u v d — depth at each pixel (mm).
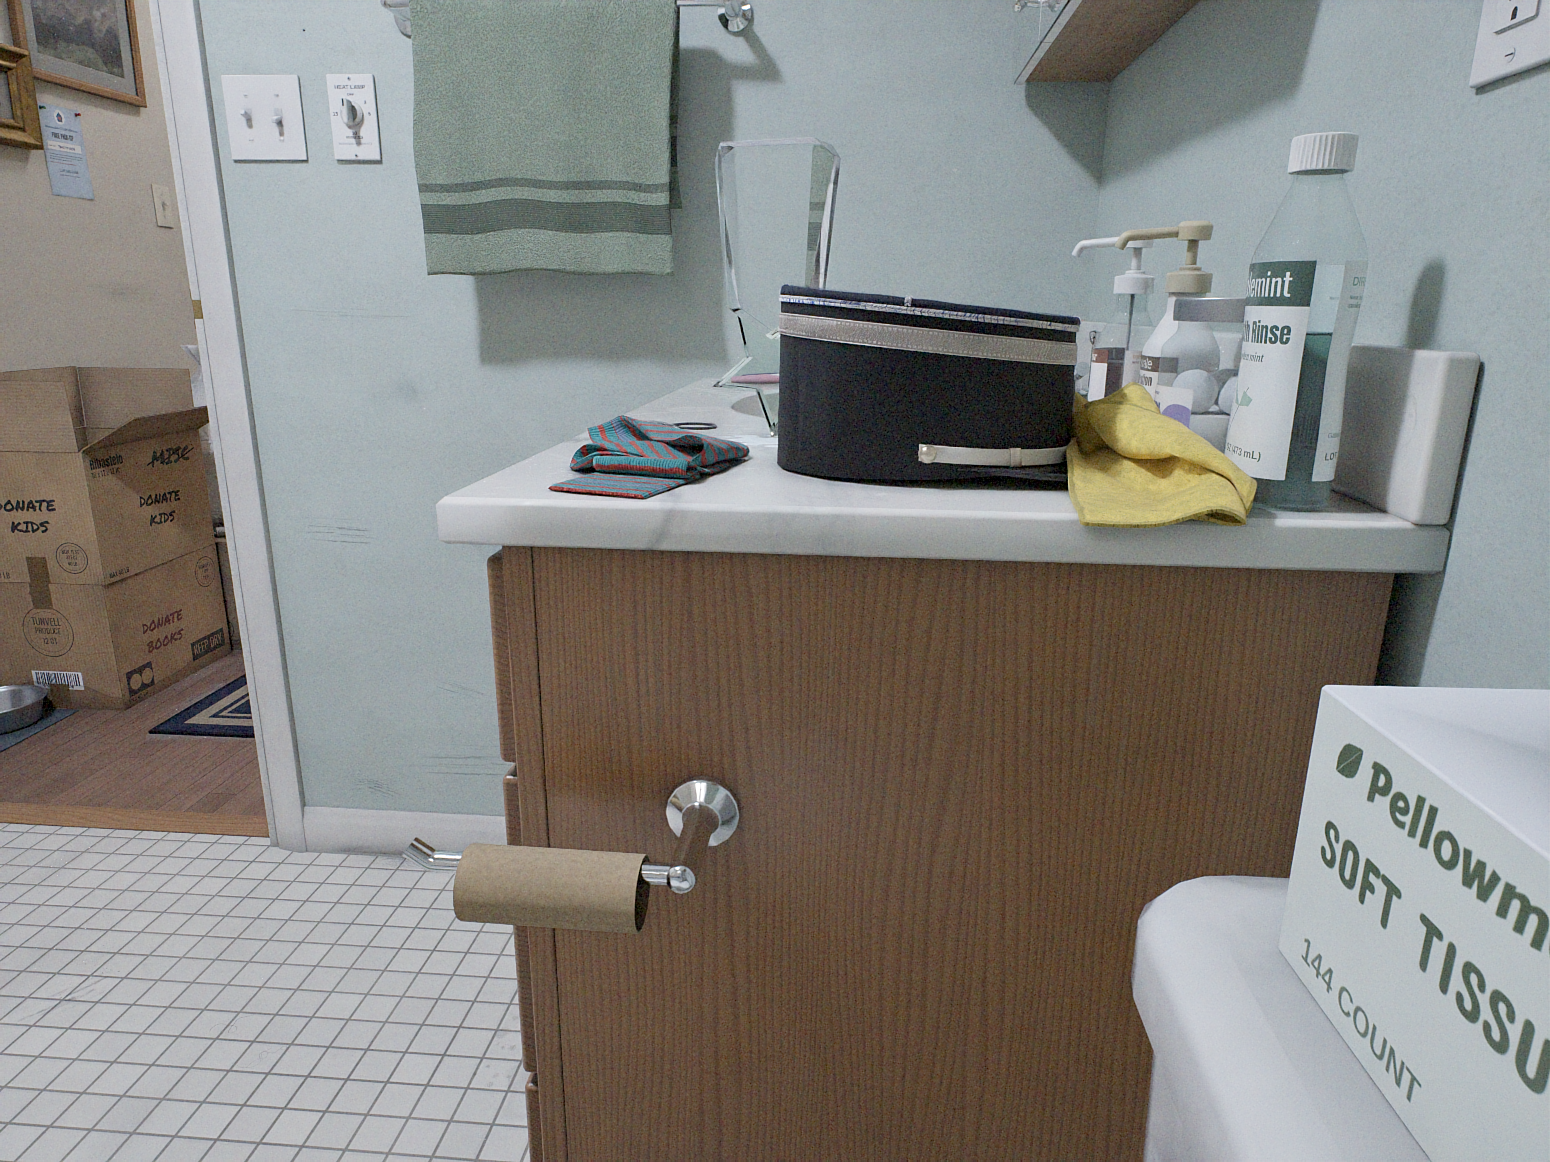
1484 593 504
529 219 1371
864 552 562
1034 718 596
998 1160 685
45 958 1477
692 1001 671
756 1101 689
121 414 2588
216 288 1507
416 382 1535
